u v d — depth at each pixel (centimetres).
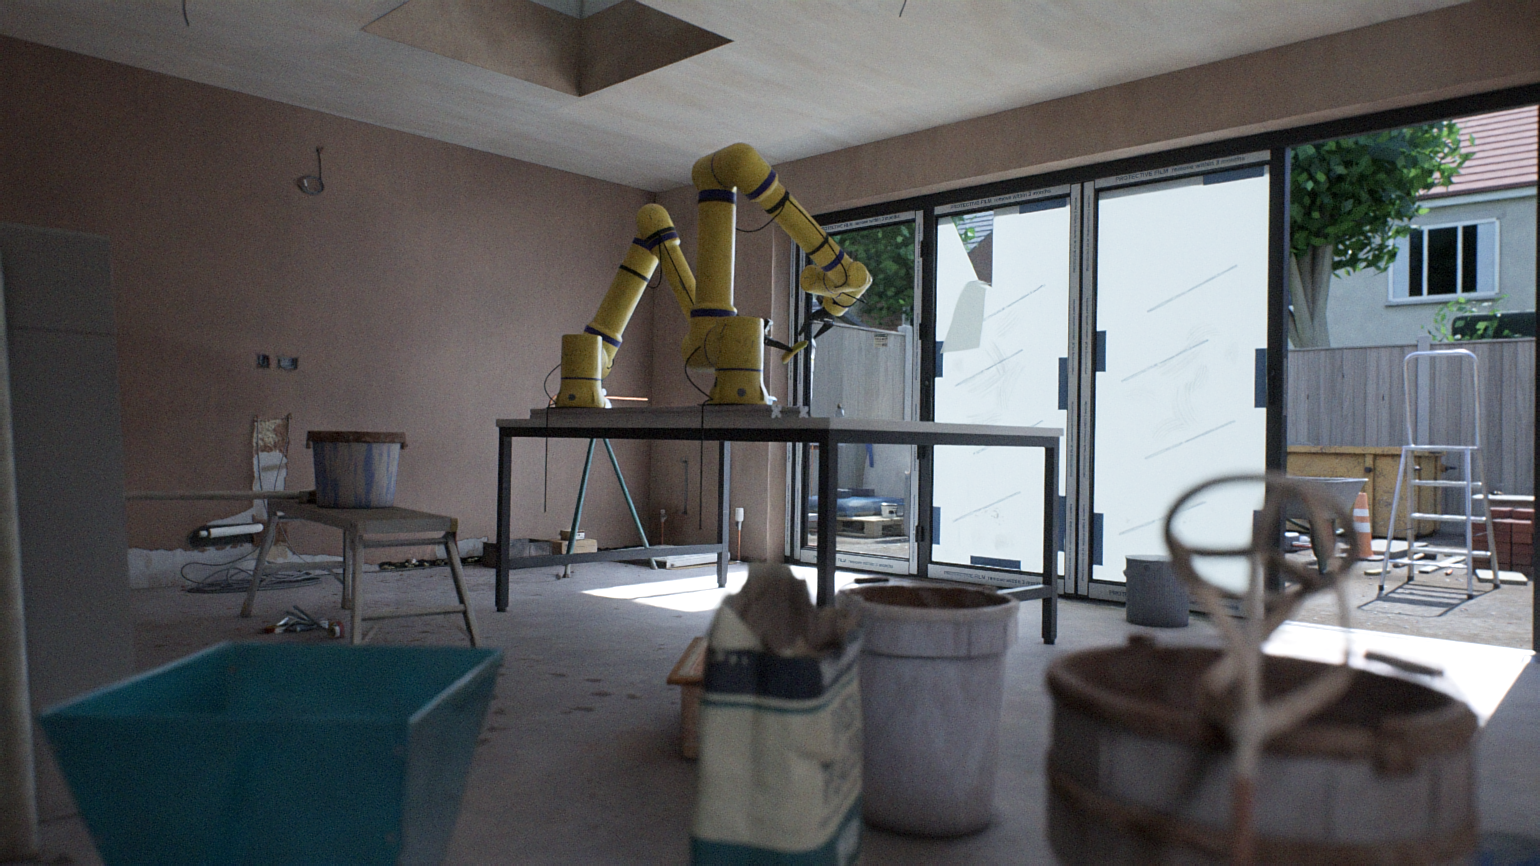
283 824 114.8
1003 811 209.5
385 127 565.9
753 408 326.9
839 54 447.4
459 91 505.1
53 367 215.5
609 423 380.4
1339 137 427.1
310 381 537.6
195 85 497.7
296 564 418.0
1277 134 442.7
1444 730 81.9
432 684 147.8
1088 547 499.9
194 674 140.1
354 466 358.4
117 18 423.7
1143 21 406.8
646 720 272.3
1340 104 412.4
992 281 542.5
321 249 541.3
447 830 137.7
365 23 423.9
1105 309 498.9
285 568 414.3
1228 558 93.7
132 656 211.2
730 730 132.4
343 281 549.7
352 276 553.2
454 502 596.7
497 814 202.3
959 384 555.1
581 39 509.6
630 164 632.7
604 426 382.6
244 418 514.4
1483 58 379.8
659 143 586.8
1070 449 507.5
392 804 113.9
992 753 199.2
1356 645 399.1
